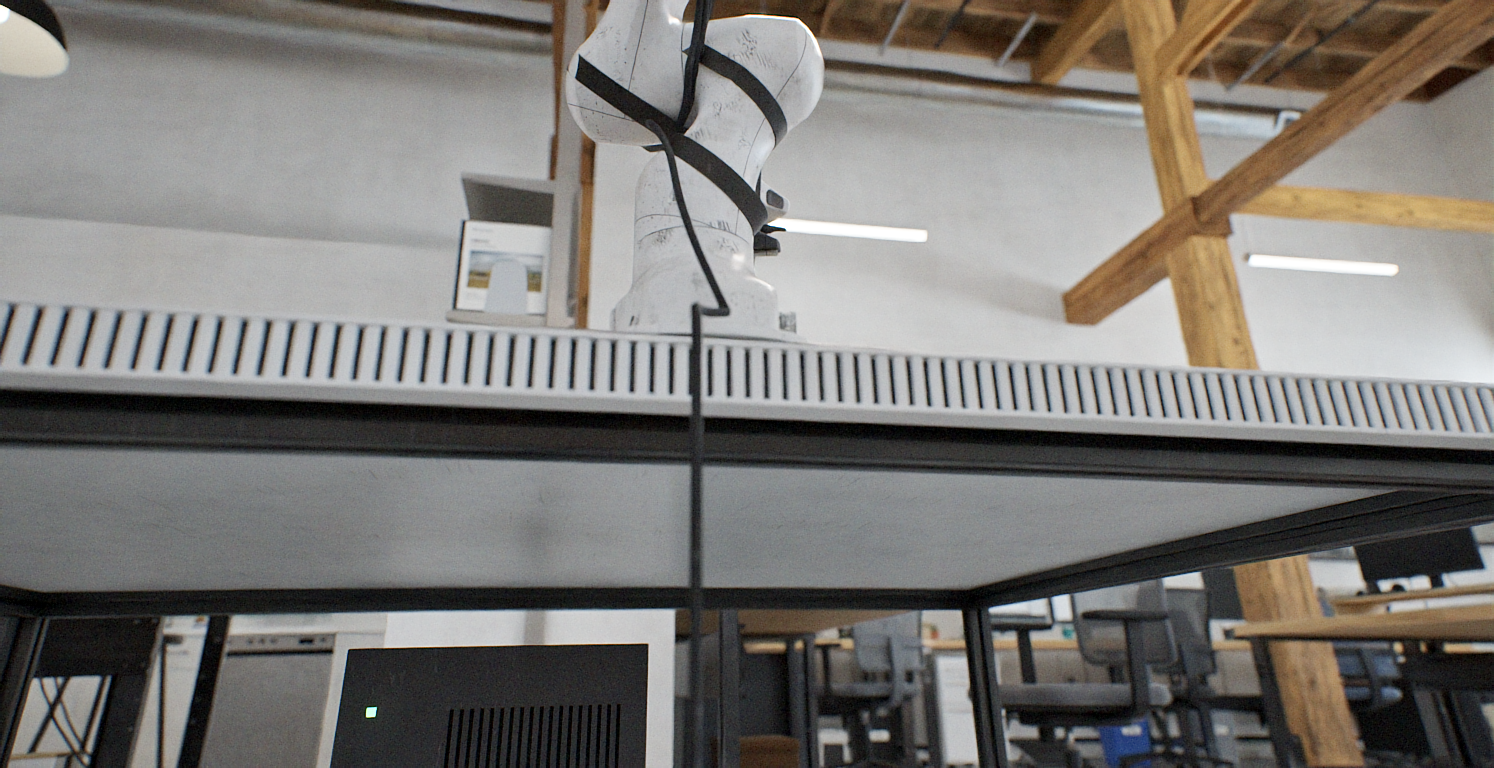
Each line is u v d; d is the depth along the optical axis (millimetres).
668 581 1664
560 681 945
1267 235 8249
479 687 928
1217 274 5948
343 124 6837
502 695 929
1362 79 4876
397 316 5462
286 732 4610
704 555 1344
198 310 516
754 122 811
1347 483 713
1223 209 5854
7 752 1492
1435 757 4235
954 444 628
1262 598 5285
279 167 6613
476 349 542
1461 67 8901
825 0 7918
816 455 605
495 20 6505
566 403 556
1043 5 7860
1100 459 647
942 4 7637
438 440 557
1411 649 4360
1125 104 7478
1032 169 8006
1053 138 8181
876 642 4553
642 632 2260
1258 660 4207
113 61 6655
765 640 3814
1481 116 8720
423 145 6907
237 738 4563
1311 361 7829
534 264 2571
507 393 535
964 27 8298
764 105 814
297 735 4615
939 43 7833
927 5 7627
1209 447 680
